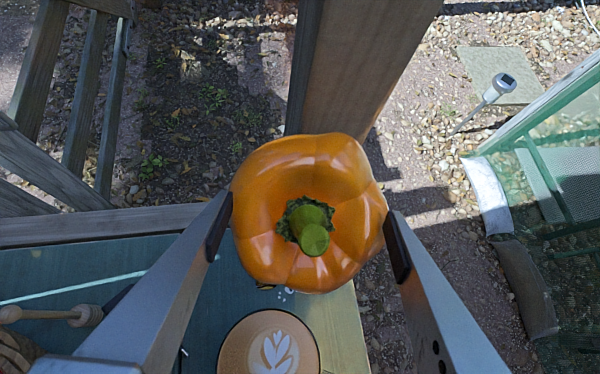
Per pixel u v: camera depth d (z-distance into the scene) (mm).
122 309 75
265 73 1551
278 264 135
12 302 290
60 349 279
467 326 83
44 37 783
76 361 60
